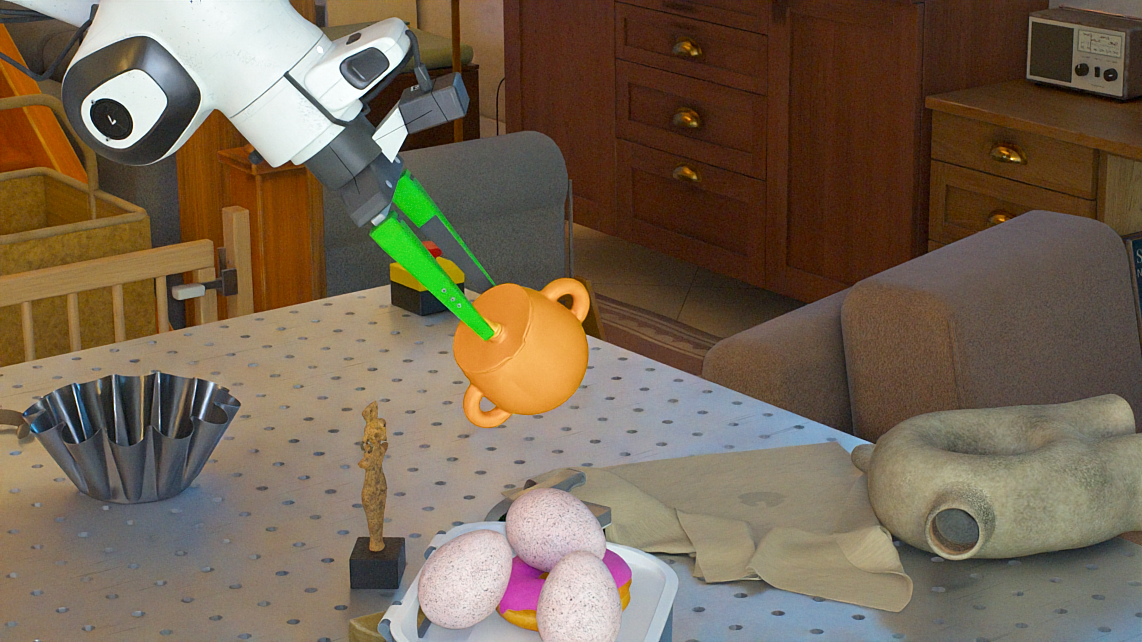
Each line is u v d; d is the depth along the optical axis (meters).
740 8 5.670
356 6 7.632
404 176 1.816
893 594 2.327
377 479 2.342
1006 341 3.279
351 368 2.981
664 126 5.976
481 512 2.537
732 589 2.345
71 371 2.982
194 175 4.153
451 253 1.832
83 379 2.953
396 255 1.730
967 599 2.318
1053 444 2.421
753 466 2.650
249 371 2.975
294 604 2.324
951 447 2.479
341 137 1.740
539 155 4.892
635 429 2.767
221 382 2.937
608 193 6.195
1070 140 4.864
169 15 1.699
